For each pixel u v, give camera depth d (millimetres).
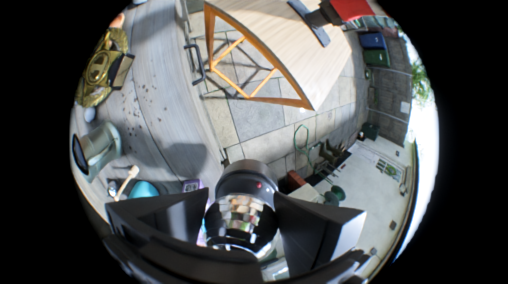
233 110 1037
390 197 738
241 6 124
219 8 114
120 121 115
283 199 74
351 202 1191
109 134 91
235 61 854
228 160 938
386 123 1829
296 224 51
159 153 180
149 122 152
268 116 1194
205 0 88
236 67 882
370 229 610
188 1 265
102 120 81
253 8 133
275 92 1113
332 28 204
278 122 1269
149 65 110
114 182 124
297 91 295
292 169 1708
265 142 1311
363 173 1528
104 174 104
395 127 1487
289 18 165
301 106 359
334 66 273
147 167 176
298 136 1475
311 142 1644
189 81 192
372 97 1974
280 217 72
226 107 1002
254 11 139
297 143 1519
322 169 2016
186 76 172
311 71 252
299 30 189
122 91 98
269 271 791
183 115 177
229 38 733
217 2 101
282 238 60
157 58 112
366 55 1324
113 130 103
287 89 1146
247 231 57
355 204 1121
